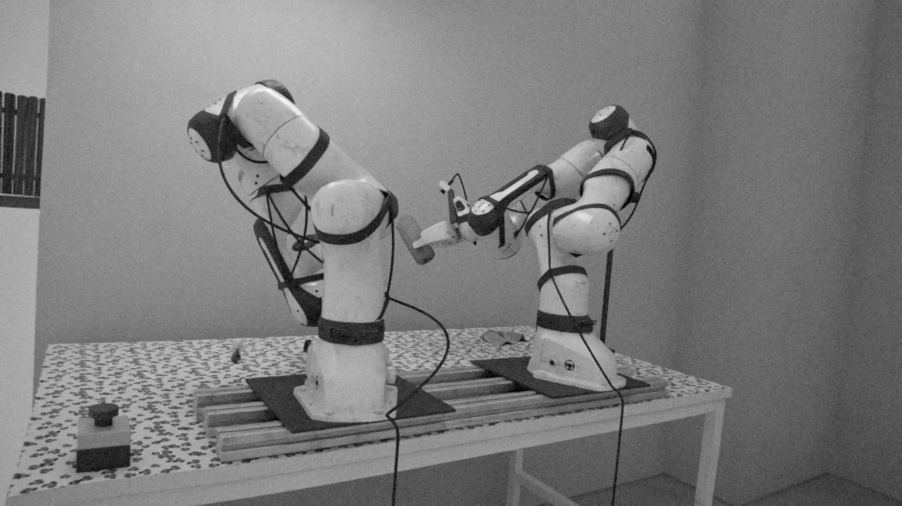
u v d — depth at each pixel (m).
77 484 0.749
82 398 1.066
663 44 2.589
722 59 2.666
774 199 2.450
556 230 1.326
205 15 1.608
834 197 2.735
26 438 0.875
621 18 2.441
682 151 2.715
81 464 0.781
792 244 2.557
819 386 2.815
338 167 1.082
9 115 9.324
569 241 1.298
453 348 1.754
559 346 1.310
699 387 1.532
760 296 2.479
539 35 2.223
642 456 2.752
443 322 2.107
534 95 2.235
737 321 2.565
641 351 2.683
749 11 2.550
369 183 1.074
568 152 1.579
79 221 1.492
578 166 1.545
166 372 1.285
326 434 0.957
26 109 9.434
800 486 2.758
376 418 0.962
